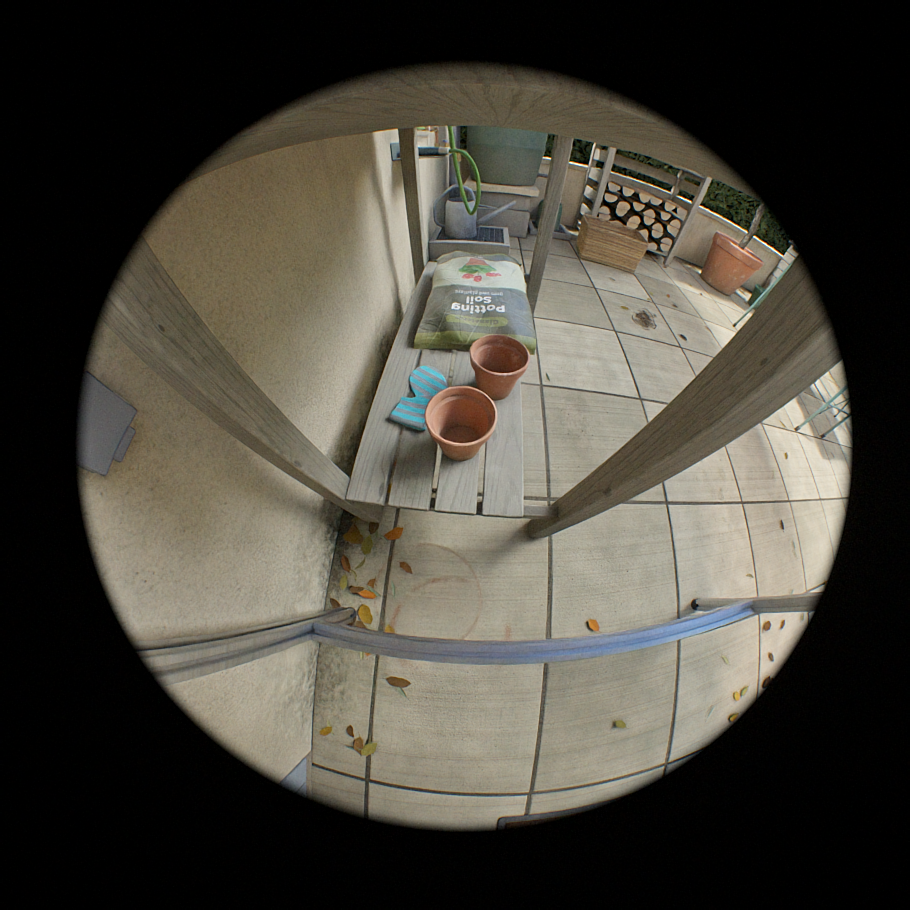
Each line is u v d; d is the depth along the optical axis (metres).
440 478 0.457
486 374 0.447
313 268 0.400
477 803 0.306
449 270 0.665
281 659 0.351
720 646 0.455
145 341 0.098
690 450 0.171
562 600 0.562
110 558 0.111
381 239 0.664
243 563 0.303
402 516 0.658
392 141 0.523
